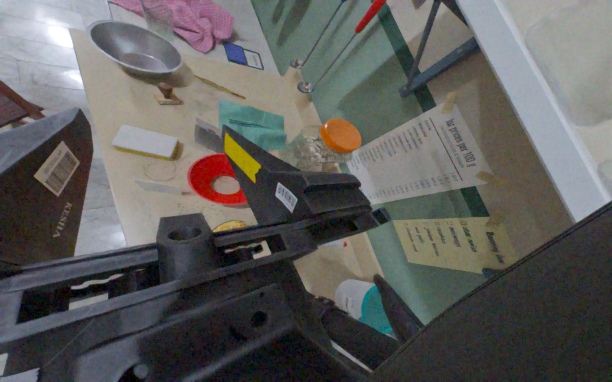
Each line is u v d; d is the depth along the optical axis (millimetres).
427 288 471
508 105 289
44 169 55
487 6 151
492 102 302
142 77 457
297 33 616
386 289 106
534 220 297
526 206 300
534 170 284
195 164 392
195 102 505
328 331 341
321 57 560
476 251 368
